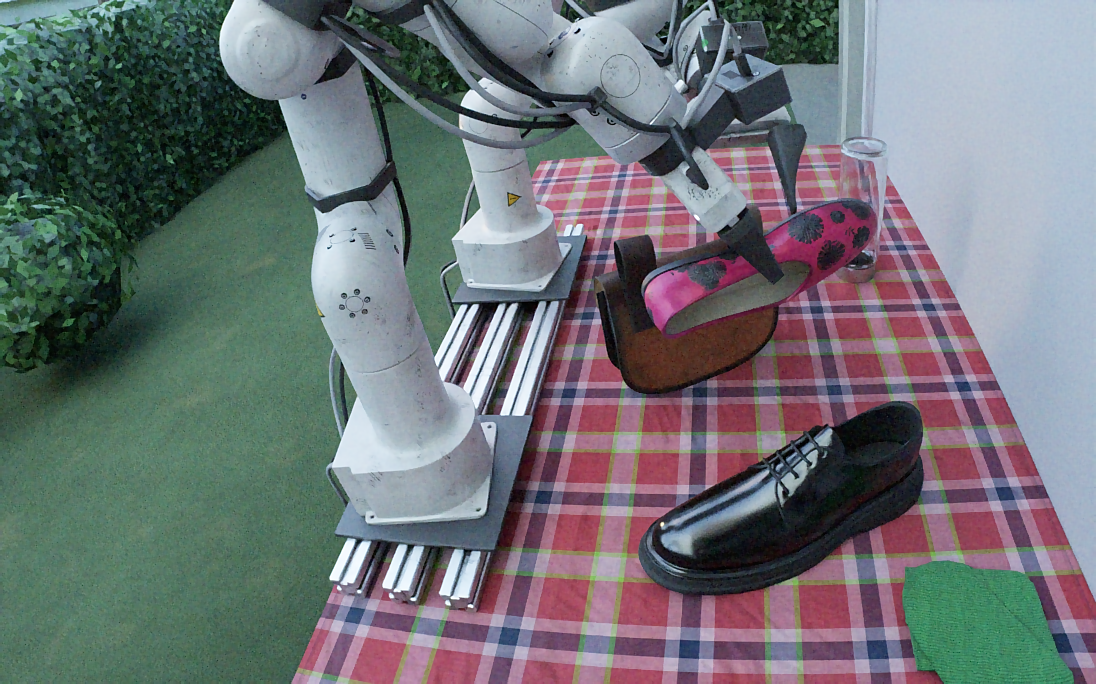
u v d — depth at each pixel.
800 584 0.538
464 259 0.947
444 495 0.605
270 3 0.362
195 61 3.860
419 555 0.592
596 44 0.438
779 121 0.661
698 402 0.745
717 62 0.452
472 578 0.564
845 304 0.847
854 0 1.691
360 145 0.556
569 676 0.505
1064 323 0.523
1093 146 0.456
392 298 0.510
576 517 0.641
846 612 0.506
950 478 0.593
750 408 0.723
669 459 0.683
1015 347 0.632
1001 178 0.645
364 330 0.508
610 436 0.724
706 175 0.494
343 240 0.496
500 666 0.520
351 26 0.393
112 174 3.302
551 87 0.469
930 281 0.858
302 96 0.512
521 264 0.915
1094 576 0.460
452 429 0.607
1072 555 0.494
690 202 0.498
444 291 1.021
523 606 0.567
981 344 0.731
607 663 0.510
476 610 0.566
